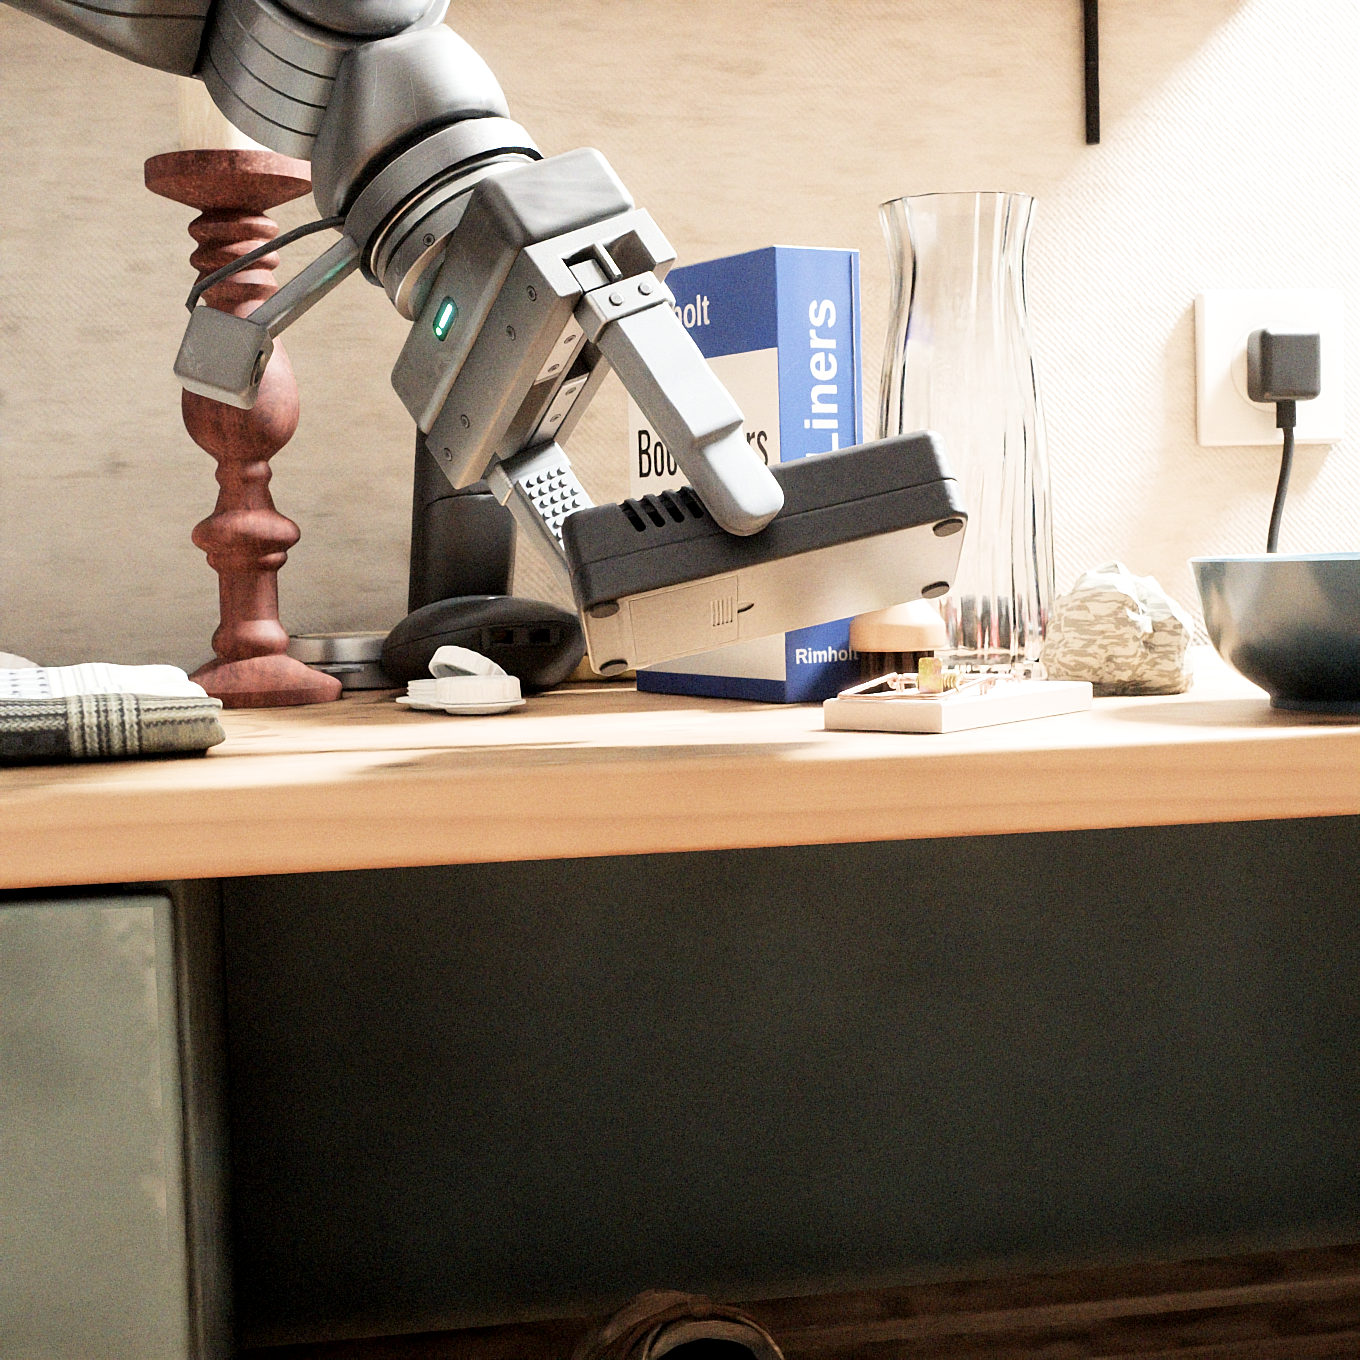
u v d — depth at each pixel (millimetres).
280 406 924
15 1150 620
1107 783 673
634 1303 993
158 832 620
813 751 659
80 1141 623
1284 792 684
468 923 1106
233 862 624
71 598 1094
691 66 1137
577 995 1118
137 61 728
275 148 733
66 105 1080
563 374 698
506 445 739
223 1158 932
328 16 688
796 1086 1143
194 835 622
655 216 1139
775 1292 1148
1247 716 738
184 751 719
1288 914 1190
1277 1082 1194
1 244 1078
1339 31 1204
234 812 624
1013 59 1170
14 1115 619
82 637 1097
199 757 696
